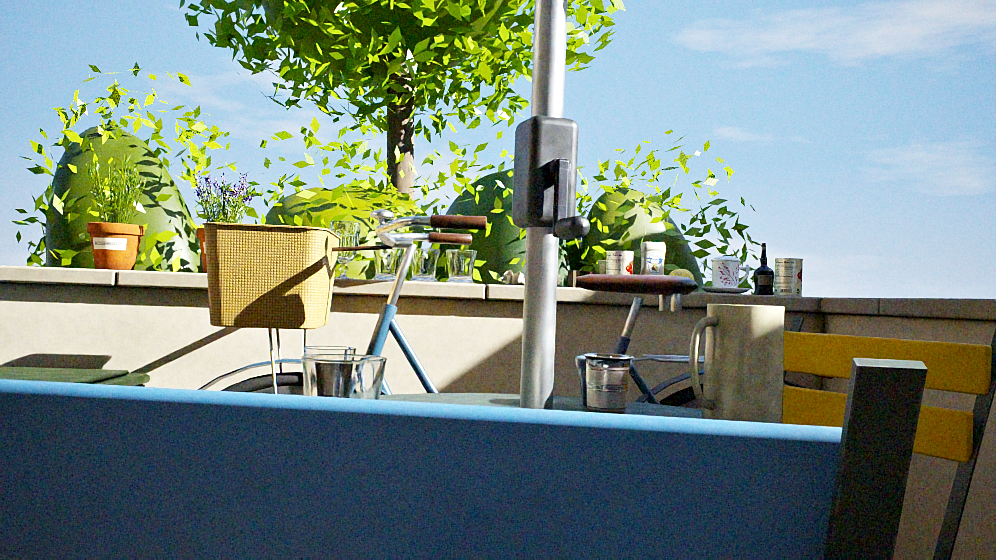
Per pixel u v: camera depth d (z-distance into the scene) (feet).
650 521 1.077
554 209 3.310
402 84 25.466
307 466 1.150
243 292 6.010
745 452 1.060
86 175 11.830
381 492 1.133
